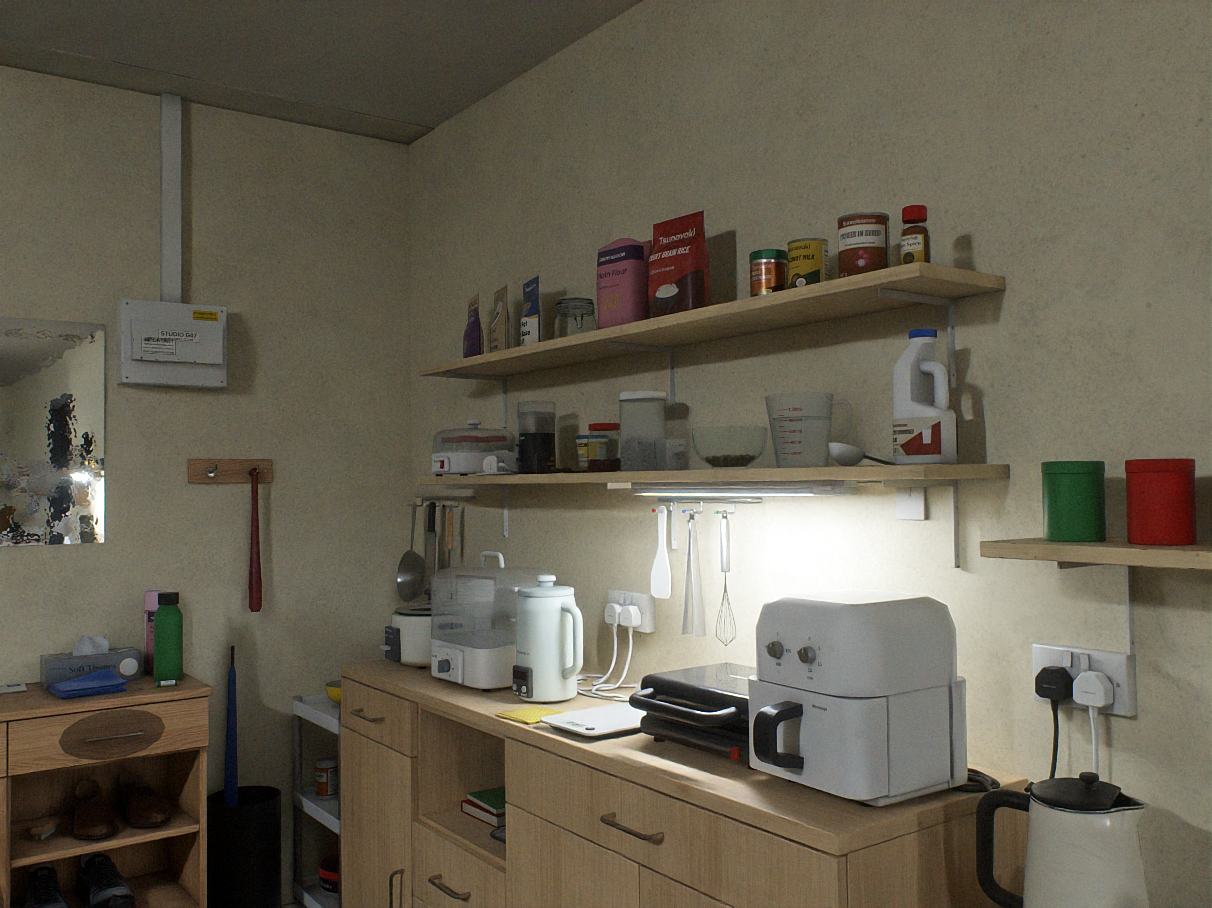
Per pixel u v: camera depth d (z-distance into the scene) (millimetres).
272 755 3136
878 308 1847
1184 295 1460
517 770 2038
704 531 2266
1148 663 1497
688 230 2133
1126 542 1408
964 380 1745
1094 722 1517
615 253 2264
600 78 2588
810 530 2019
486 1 2446
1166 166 1481
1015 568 1667
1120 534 1531
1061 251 1608
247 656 3101
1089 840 1304
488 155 3033
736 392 2188
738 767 1721
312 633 3219
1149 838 1494
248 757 3094
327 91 2992
